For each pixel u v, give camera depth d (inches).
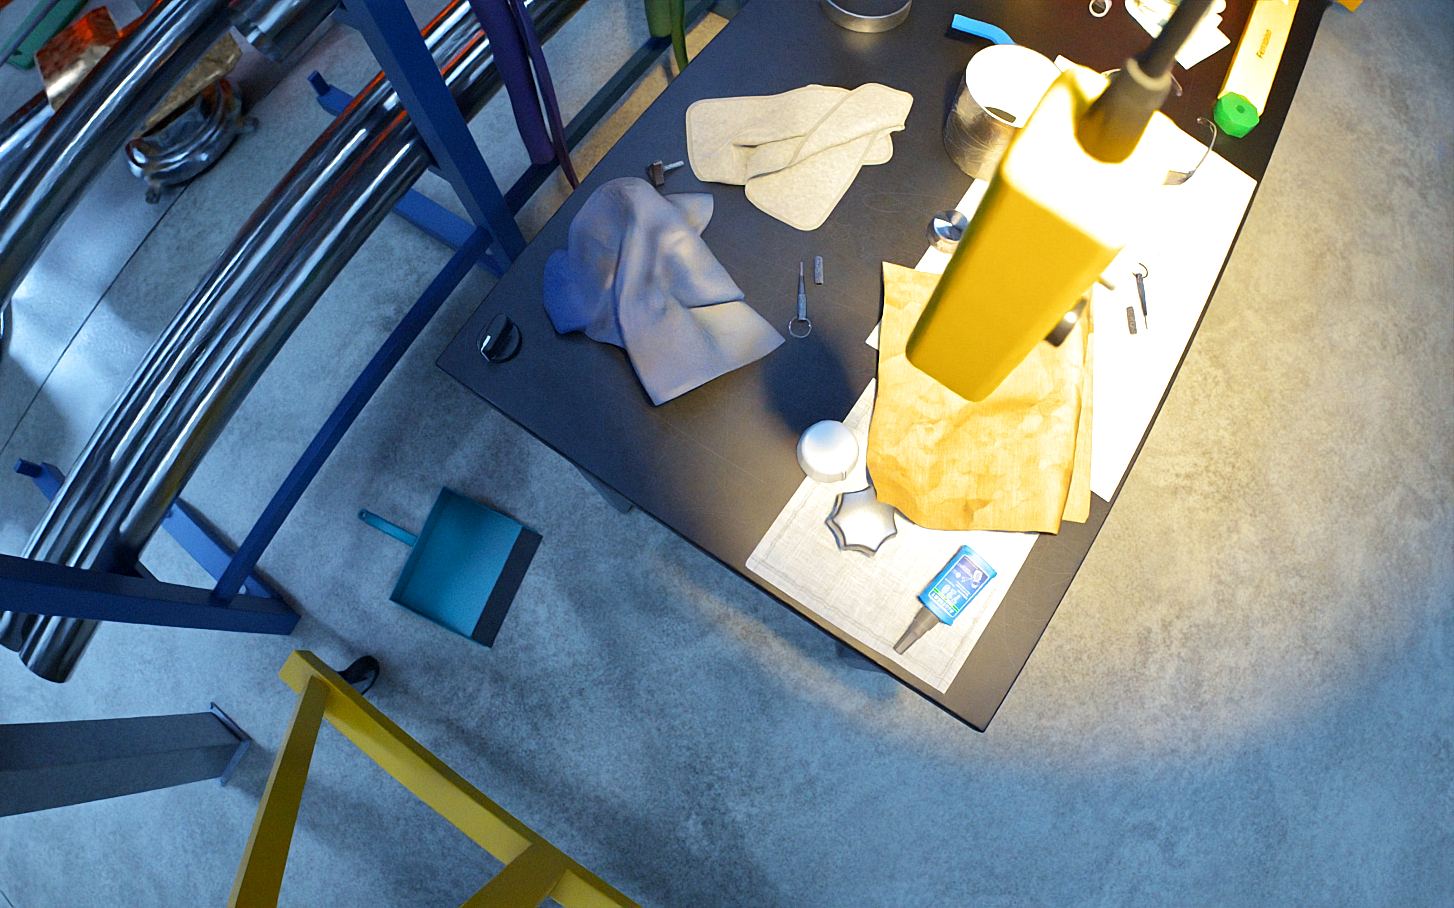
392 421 61.20
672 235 27.94
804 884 53.92
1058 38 32.59
